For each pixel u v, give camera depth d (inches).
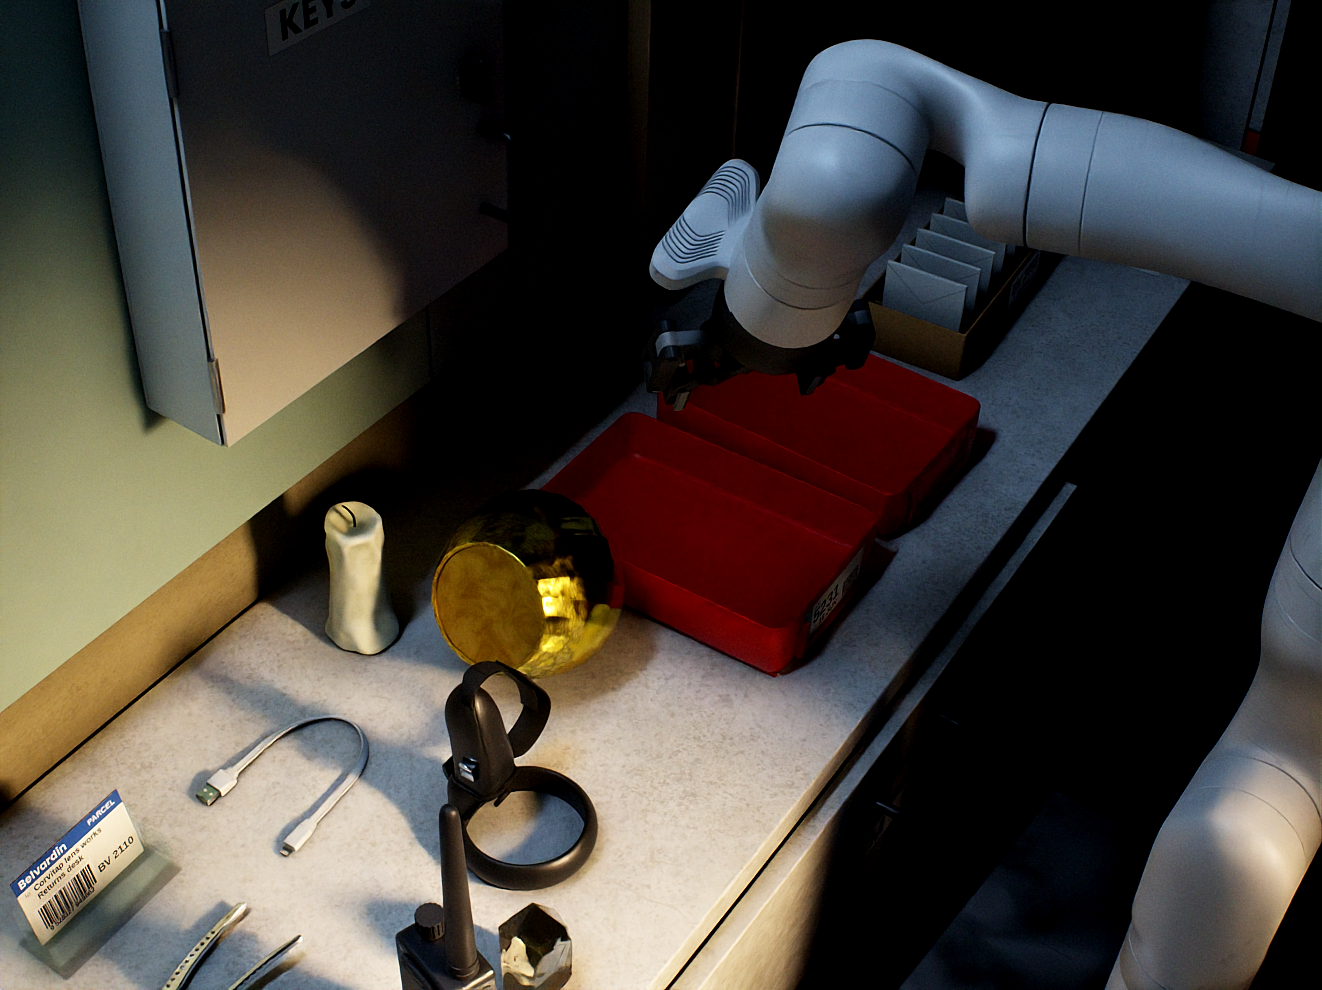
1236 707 97.86
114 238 40.30
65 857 41.82
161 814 45.54
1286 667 34.95
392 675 49.95
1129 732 96.28
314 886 43.86
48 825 45.04
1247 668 100.41
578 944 42.70
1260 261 28.66
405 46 42.12
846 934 55.29
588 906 43.64
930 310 62.22
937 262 62.60
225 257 39.46
